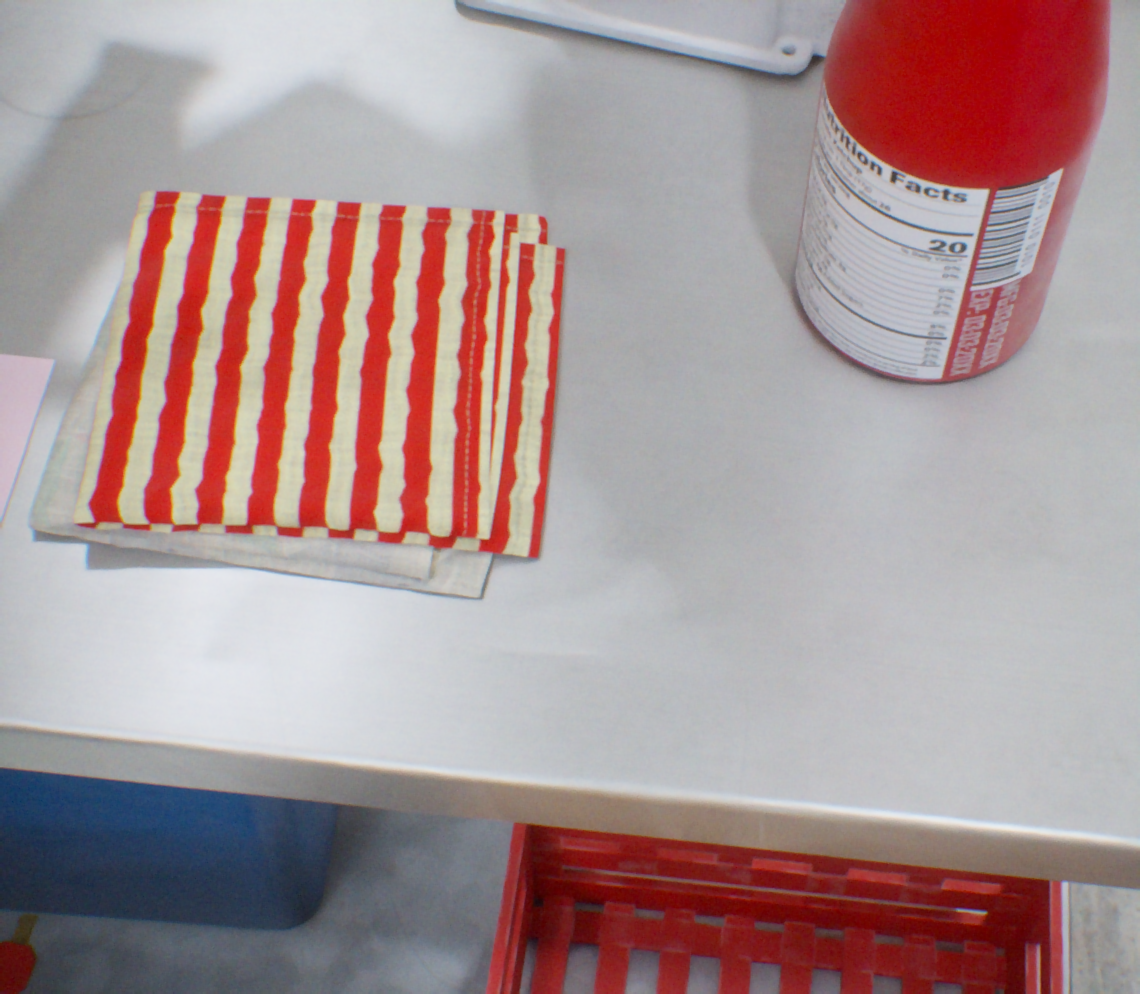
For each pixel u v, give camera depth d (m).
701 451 0.589
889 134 0.526
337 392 0.582
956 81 0.507
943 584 0.568
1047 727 0.544
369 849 1.034
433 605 0.553
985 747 0.539
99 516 0.546
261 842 0.909
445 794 0.534
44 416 0.581
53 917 1.002
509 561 0.563
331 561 0.554
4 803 0.884
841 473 0.588
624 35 0.680
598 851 0.966
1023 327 0.601
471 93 0.667
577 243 0.632
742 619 0.557
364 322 0.597
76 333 0.599
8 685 0.531
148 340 0.586
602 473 0.582
